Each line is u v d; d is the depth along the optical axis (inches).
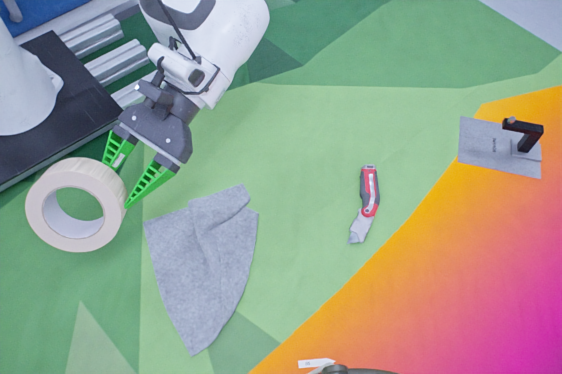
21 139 33.36
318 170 34.77
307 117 37.38
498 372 27.63
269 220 32.50
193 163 34.83
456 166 35.25
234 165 34.82
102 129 35.69
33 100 33.17
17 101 32.21
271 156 35.32
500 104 38.59
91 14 72.30
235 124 36.84
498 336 28.73
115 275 30.17
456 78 40.01
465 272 30.85
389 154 35.68
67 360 27.41
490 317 29.33
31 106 33.18
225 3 25.91
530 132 33.78
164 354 27.71
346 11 44.21
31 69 32.65
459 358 27.99
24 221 32.02
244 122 36.96
